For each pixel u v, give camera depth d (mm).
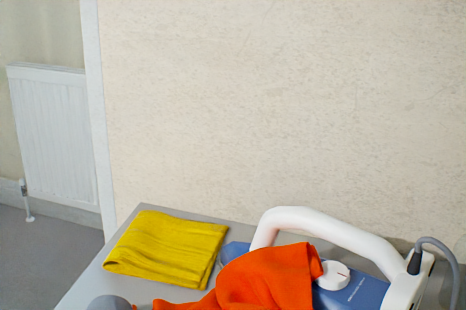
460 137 622
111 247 721
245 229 768
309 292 555
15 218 2232
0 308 1744
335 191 714
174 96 720
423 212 687
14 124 2086
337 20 604
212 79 691
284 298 550
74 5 1738
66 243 2096
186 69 695
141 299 633
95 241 2118
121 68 725
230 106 702
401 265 517
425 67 596
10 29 1868
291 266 587
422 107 620
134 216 789
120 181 824
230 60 670
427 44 583
